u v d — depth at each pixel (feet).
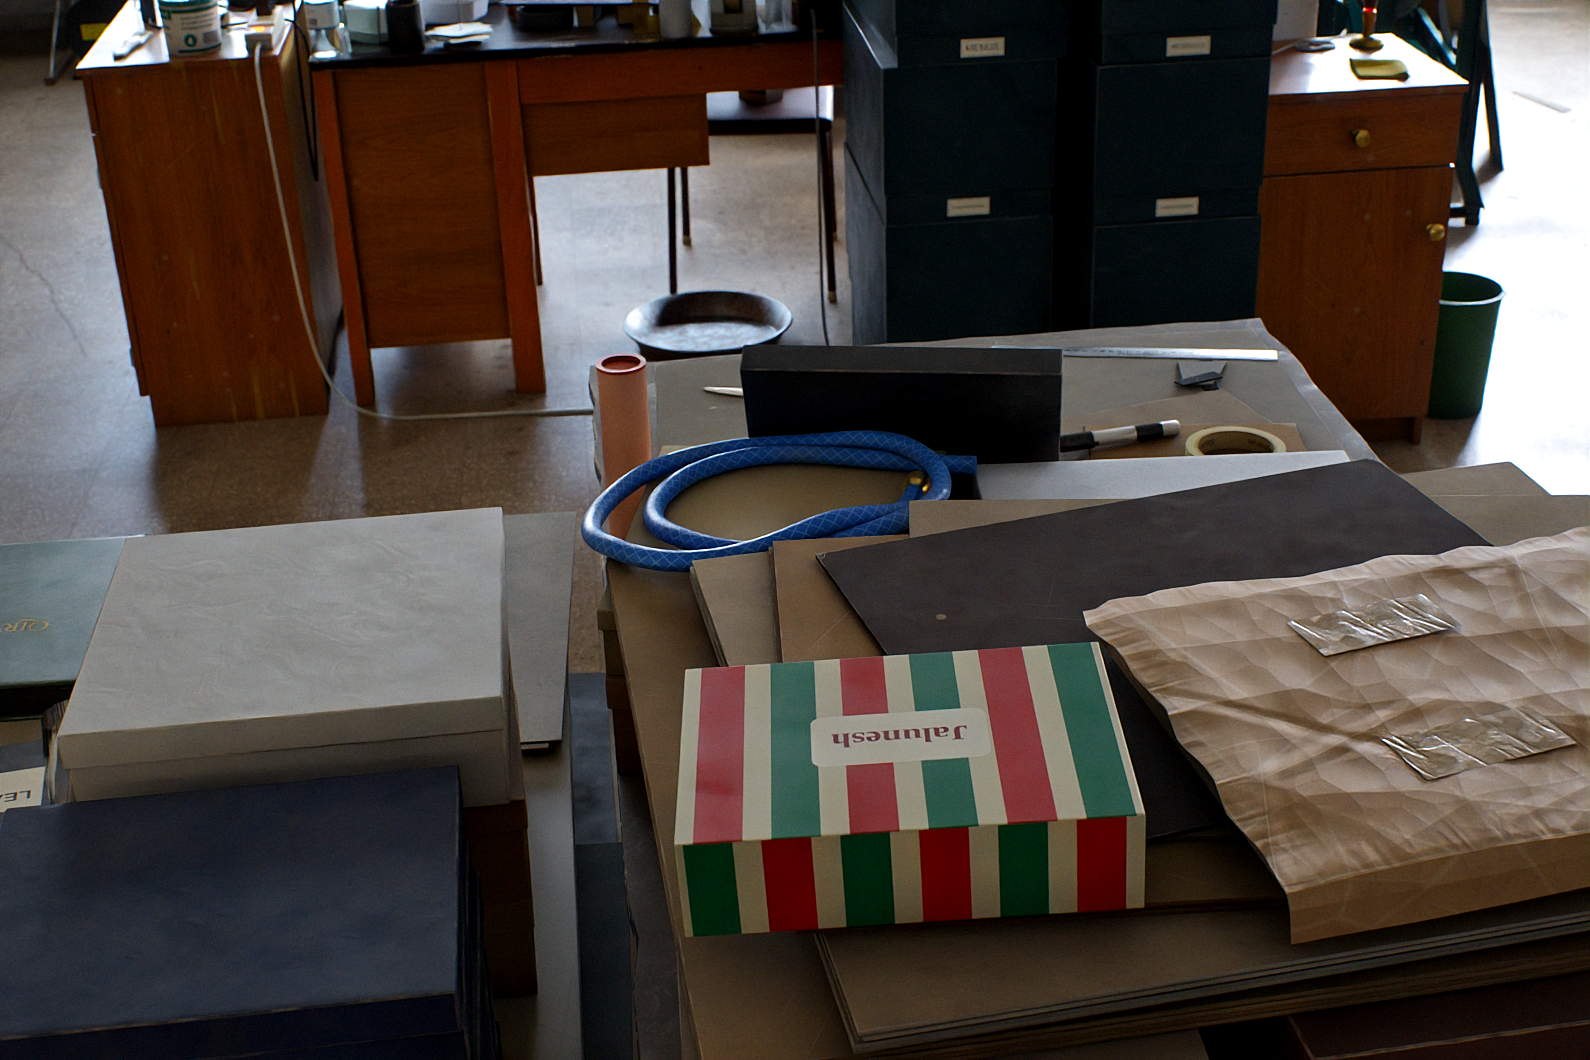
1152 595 4.470
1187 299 12.229
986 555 4.909
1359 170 12.634
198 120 13.570
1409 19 19.507
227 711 4.634
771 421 5.895
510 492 13.380
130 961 4.007
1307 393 7.422
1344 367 13.190
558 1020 5.013
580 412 14.497
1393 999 3.741
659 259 17.297
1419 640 4.246
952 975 3.617
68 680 6.277
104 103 13.449
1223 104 11.718
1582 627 4.272
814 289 16.540
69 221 18.776
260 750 4.640
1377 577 4.494
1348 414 13.345
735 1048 3.612
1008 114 11.855
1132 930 3.712
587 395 14.763
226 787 4.541
